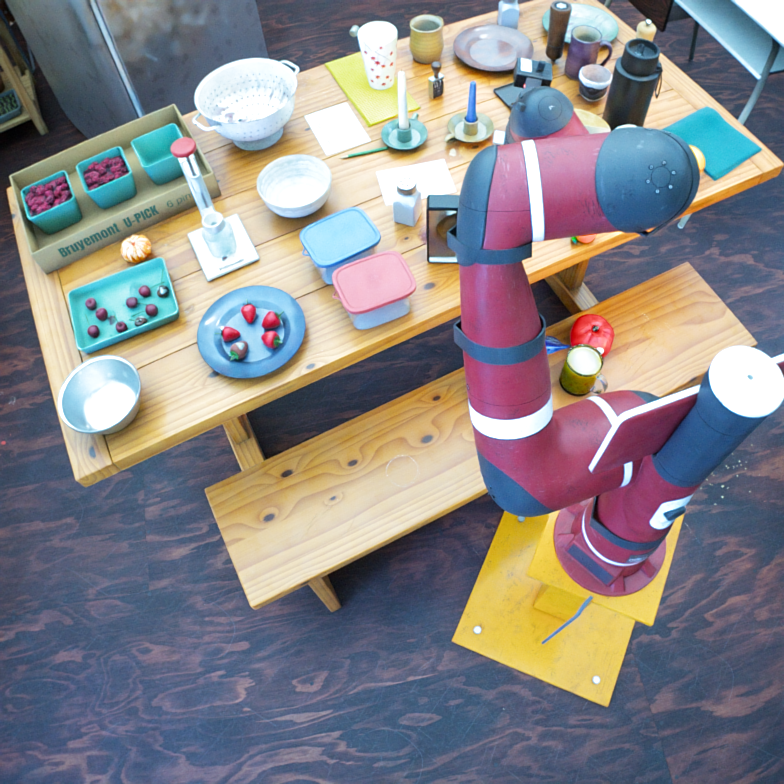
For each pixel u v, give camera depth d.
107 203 1.337
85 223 1.338
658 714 1.549
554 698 1.578
